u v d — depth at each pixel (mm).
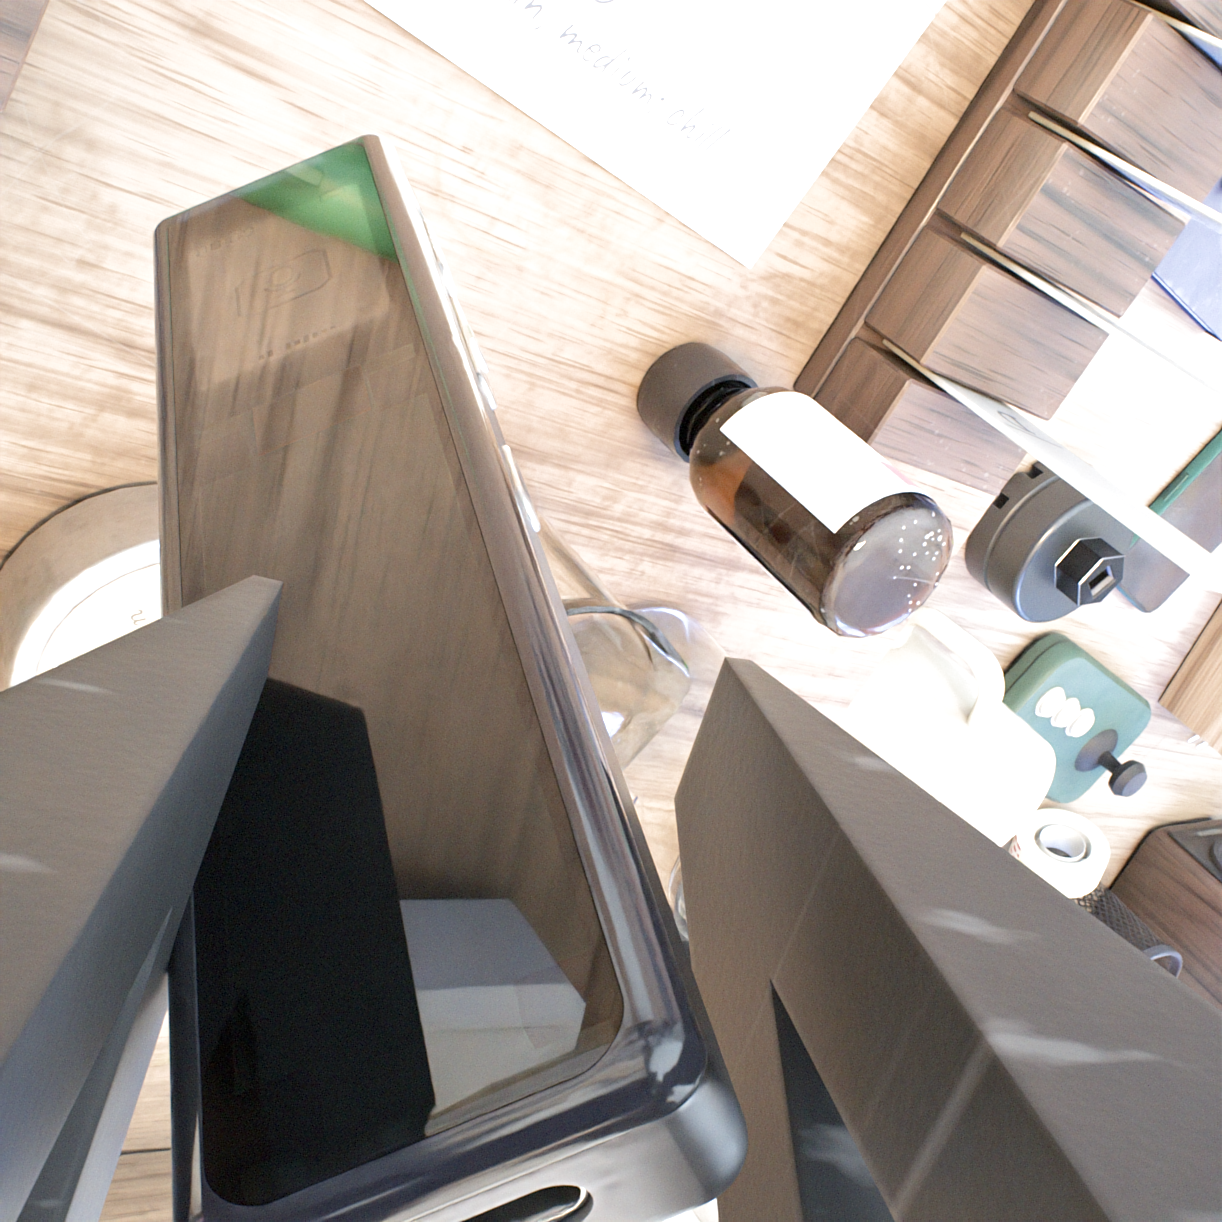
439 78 285
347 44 272
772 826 76
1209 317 717
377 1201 60
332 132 280
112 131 260
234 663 70
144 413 294
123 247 273
